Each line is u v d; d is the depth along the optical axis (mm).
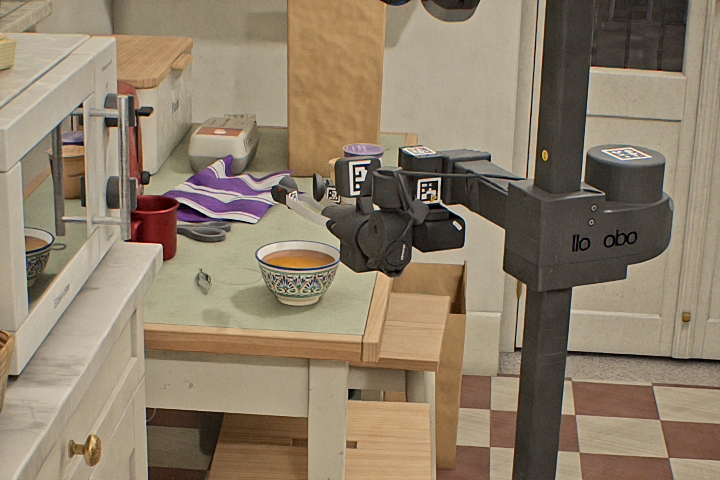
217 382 2095
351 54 2590
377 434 2409
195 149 2662
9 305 1468
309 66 2598
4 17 2699
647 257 1596
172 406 2115
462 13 1527
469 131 3592
